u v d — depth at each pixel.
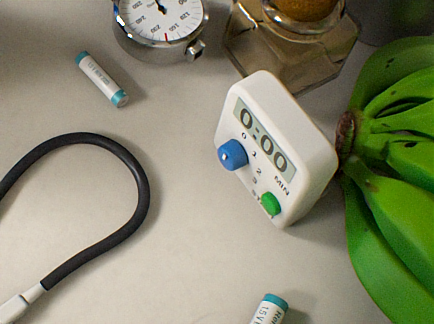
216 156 0.469
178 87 0.491
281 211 0.428
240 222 0.450
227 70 0.496
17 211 0.455
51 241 0.446
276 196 0.424
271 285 0.433
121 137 0.475
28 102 0.487
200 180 0.462
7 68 0.498
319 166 0.386
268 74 0.407
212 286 0.433
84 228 0.450
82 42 0.507
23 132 0.478
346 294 0.430
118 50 0.504
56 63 0.500
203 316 0.426
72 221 0.452
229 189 0.459
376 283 0.403
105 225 0.450
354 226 0.421
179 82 0.492
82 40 0.507
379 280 0.402
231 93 0.413
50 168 0.467
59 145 0.468
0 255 0.443
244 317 0.425
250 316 0.426
